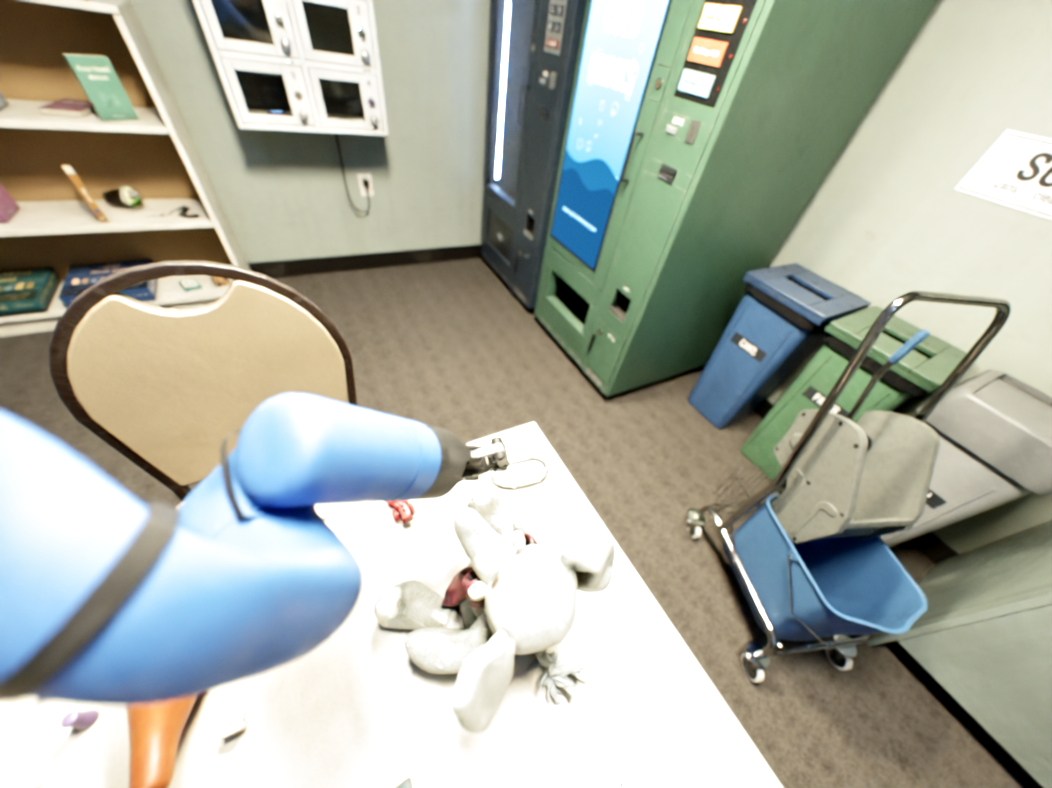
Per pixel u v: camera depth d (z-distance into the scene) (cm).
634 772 38.8
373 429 26.3
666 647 47.4
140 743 31.5
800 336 137.6
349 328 196.6
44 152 147.3
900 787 98.3
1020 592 92.6
